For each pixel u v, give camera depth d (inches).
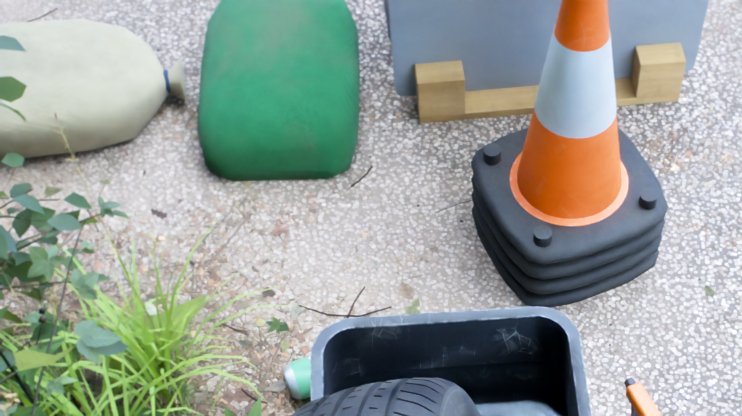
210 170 92.16
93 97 90.74
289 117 90.81
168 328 78.23
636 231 84.50
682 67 95.57
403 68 93.94
